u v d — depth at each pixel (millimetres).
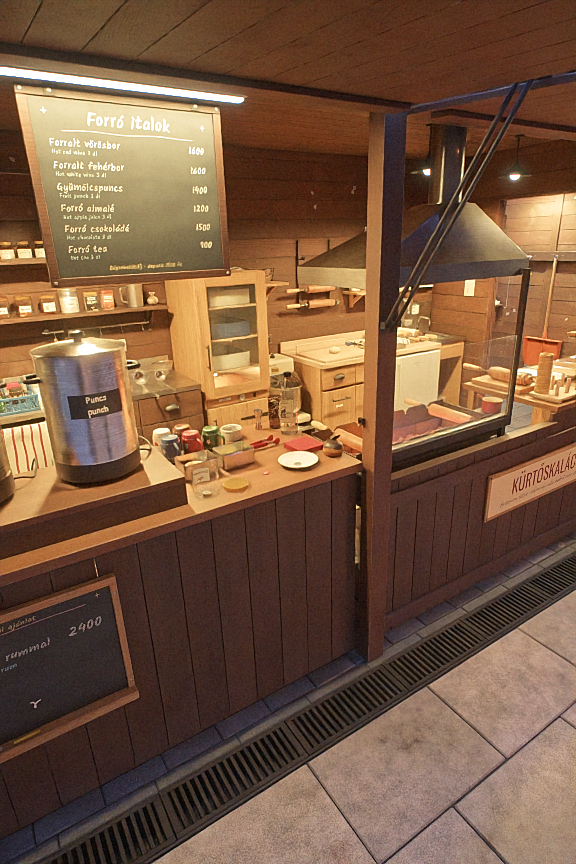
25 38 856
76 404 1452
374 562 2046
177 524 1553
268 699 2064
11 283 3055
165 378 3417
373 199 1593
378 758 1815
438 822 1610
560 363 3339
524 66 1013
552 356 2646
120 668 1612
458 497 2364
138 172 1324
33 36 846
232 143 3415
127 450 1582
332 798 1694
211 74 1073
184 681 1792
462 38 851
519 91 1235
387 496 1973
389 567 2237
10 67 1065
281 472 1845
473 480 2389
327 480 1839
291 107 2552
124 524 1532
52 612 1436
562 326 5260
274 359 3870
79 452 1504
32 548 1412
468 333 4700
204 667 1823
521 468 2561
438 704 2018
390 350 1761
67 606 1455
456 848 1540
